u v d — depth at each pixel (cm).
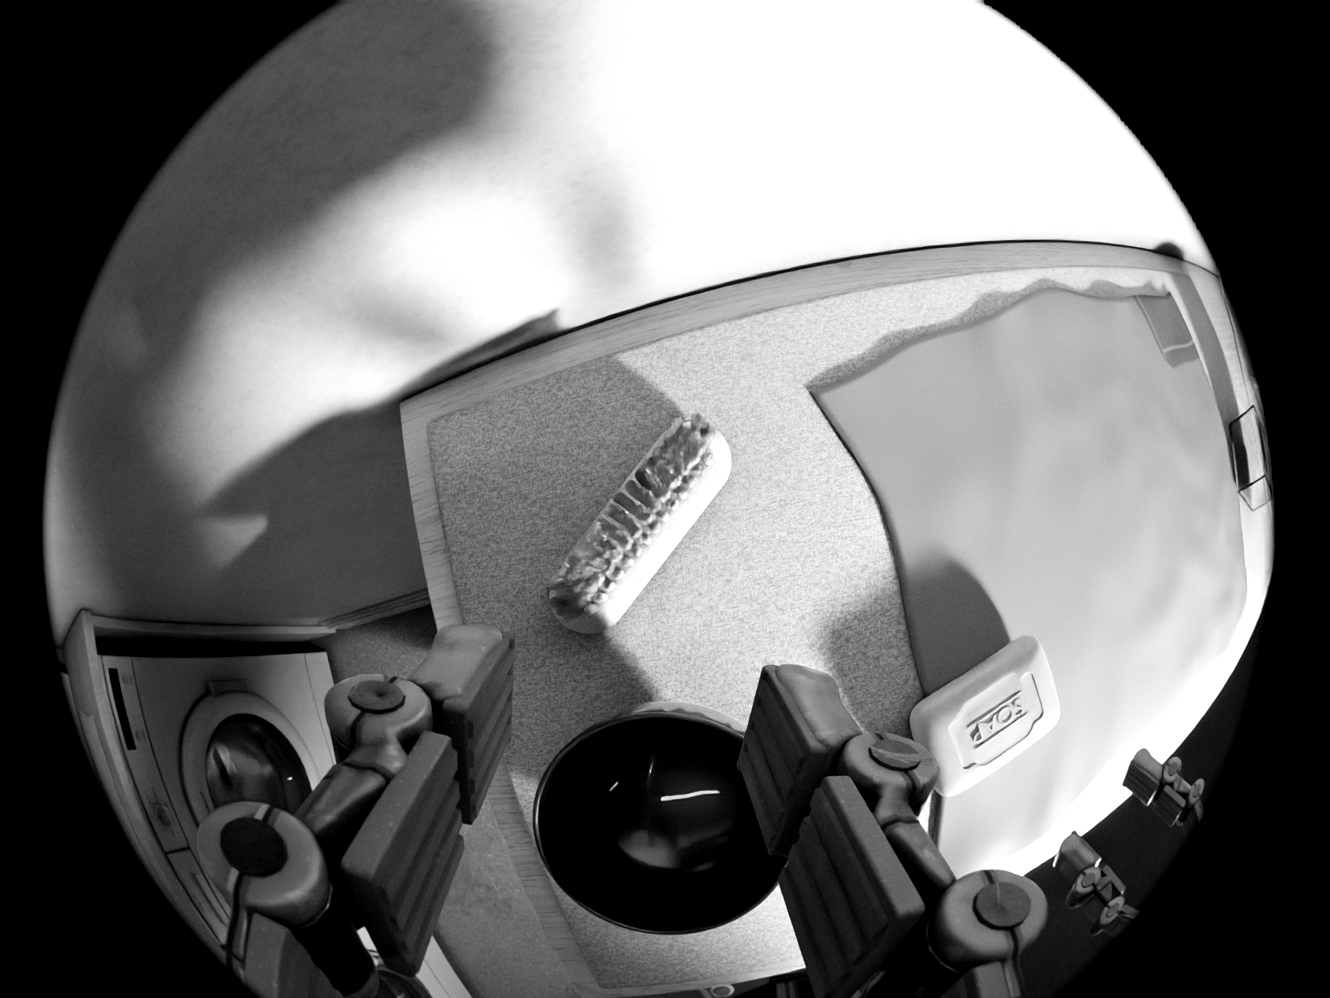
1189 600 24.0
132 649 67.0
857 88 16.5
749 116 18.4
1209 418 24.8
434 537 32.9
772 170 22.5
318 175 14.0
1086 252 29.9
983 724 23.4
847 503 28.9
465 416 32.4
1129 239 28.0
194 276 14.4
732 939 26.0
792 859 6.1
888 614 27.9
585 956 26.8
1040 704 22.8
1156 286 27.3
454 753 5.7
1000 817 24.7
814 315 30.6
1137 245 28.7
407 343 28.8
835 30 12.6
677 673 28.8
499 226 22.1
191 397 22.3
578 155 19.0
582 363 32.0
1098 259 29.7
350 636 124.6
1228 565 23.0
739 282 33.2
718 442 27.8
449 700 6.5
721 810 25.7
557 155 18.7
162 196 7.8
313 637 122.8
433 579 32.5
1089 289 28.4
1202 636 23.0
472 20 9.8
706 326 31.3
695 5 11.3
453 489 31.8
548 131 17.1
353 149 13.7
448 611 32.1
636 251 27.4
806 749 6.8
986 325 28.8
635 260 28.3
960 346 29.0
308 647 126.0
